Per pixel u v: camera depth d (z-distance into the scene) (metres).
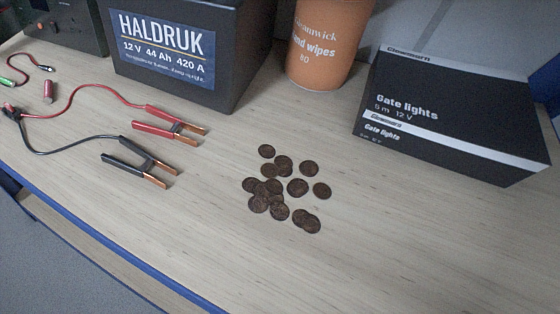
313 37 0.369
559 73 0.328
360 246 0.268
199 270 0.280
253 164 0.356
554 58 0.322
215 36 0.336
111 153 0.397
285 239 0.287
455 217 0.271
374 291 0.239
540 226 0.256
